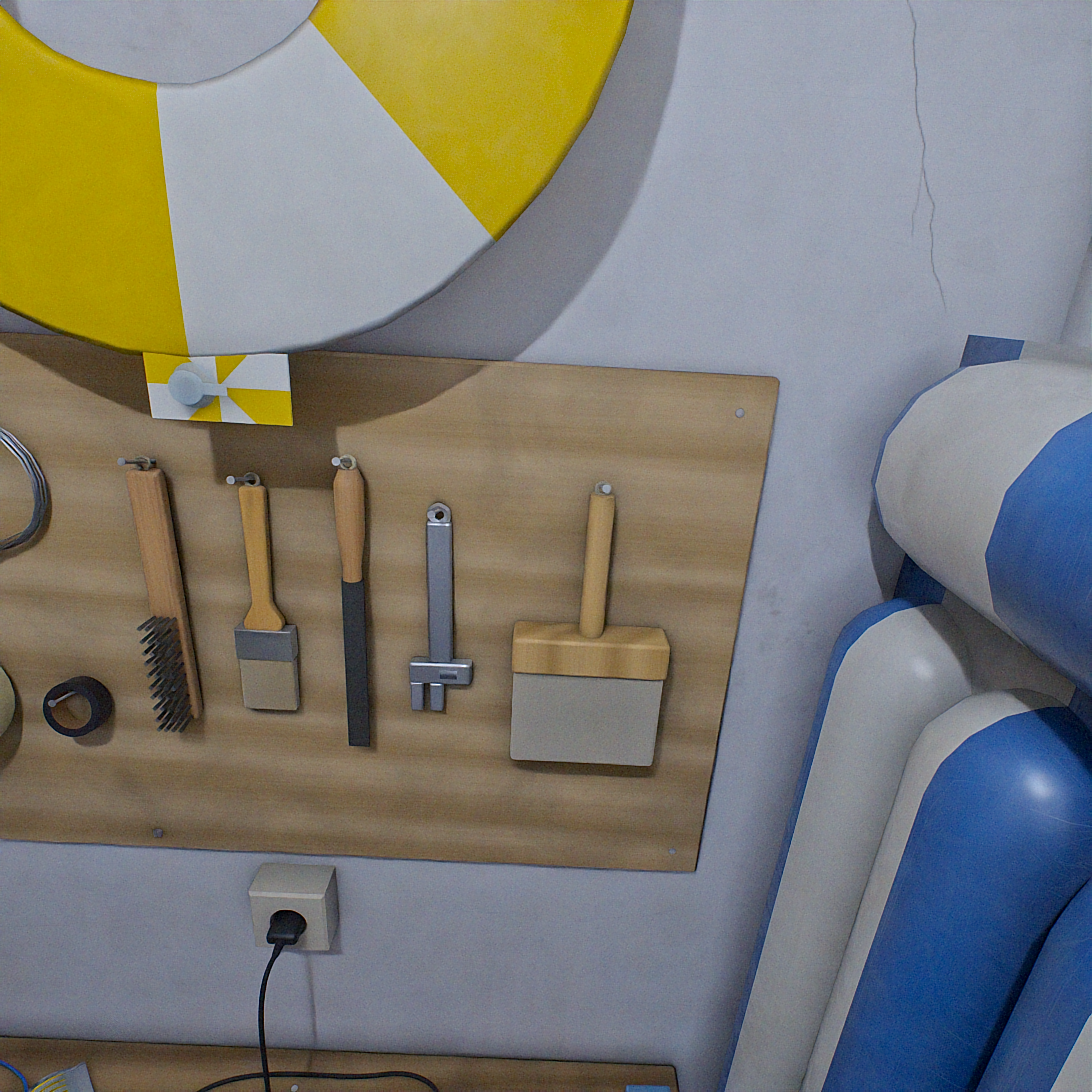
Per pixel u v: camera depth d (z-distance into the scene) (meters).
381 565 0.620
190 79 0.503
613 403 0.568
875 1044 0.487
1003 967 0.411
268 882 0.740
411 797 0.712
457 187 0.433
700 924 0.794
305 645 0.650
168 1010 0.850
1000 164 0.519
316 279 0.453
